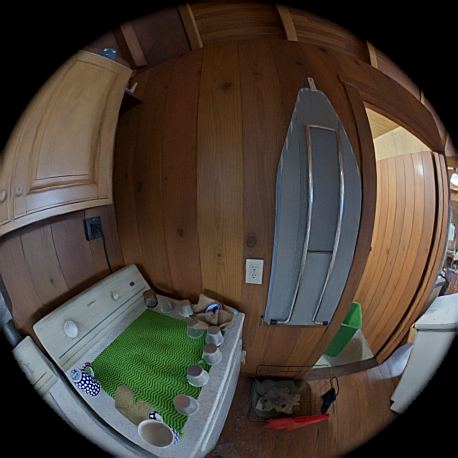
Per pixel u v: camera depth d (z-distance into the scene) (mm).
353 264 511
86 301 414
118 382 241
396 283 782
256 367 886
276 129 465
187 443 103
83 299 405
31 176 115
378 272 1110
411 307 511
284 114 435
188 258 724
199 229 665
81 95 144
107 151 395
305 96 338
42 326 162
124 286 631
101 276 689
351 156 370
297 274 551
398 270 783
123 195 730
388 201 942
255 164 530
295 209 488
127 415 134
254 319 737
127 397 200
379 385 376
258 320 733
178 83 462
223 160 553
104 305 486
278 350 775
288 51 265
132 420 123
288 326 677
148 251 785
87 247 594
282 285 580
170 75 445
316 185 445
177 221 682
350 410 324
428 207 380
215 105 480
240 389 840
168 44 462
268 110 443
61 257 423
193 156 576
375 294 1093
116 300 554
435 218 315
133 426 105
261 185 548
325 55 202
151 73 445
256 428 454
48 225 338
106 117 317
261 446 272
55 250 388
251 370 915
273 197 550
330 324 571
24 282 172
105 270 722
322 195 448
